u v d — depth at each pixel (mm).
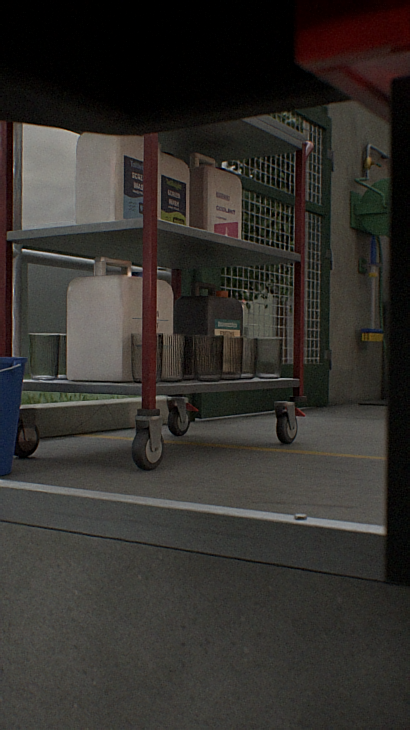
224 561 1107
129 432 2868
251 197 22991
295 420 2563
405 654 975
